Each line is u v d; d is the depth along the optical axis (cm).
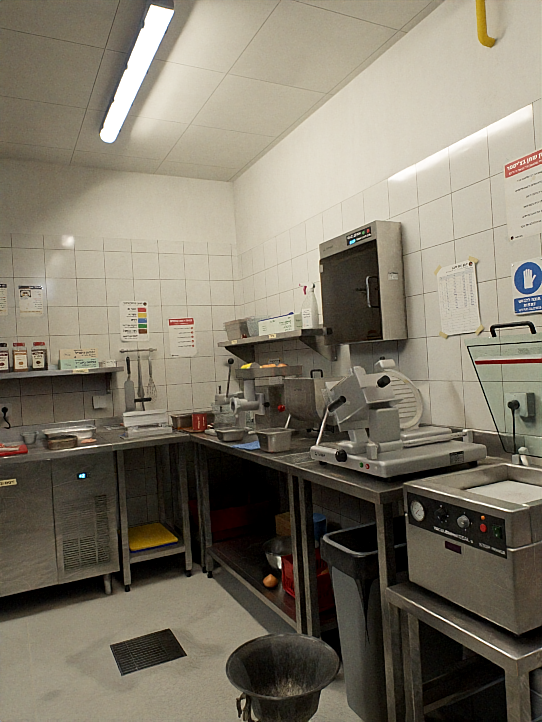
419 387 248.4
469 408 222.2
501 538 133.0
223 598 301.6
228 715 201.1
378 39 246.7
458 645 206.4
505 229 201.9
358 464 188.1
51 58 246.1
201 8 217.9
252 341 349.0
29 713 209.5
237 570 290.0
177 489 394.0
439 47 226.4
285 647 188.6
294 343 352.6
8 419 352.1
